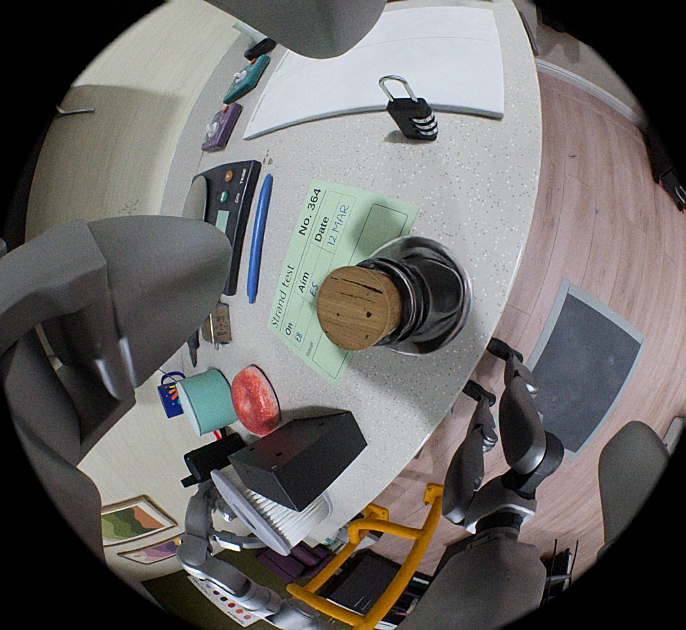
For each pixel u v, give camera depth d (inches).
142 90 4.85
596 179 16.06
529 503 6.95
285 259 7.47
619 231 15.21
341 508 7.78
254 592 3.14
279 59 7.21
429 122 3.56
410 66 3.64
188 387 9.78
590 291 21.34
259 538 6.79
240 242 8.82
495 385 32.88
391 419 5.87
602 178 14.96
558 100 14.37
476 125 3.58
